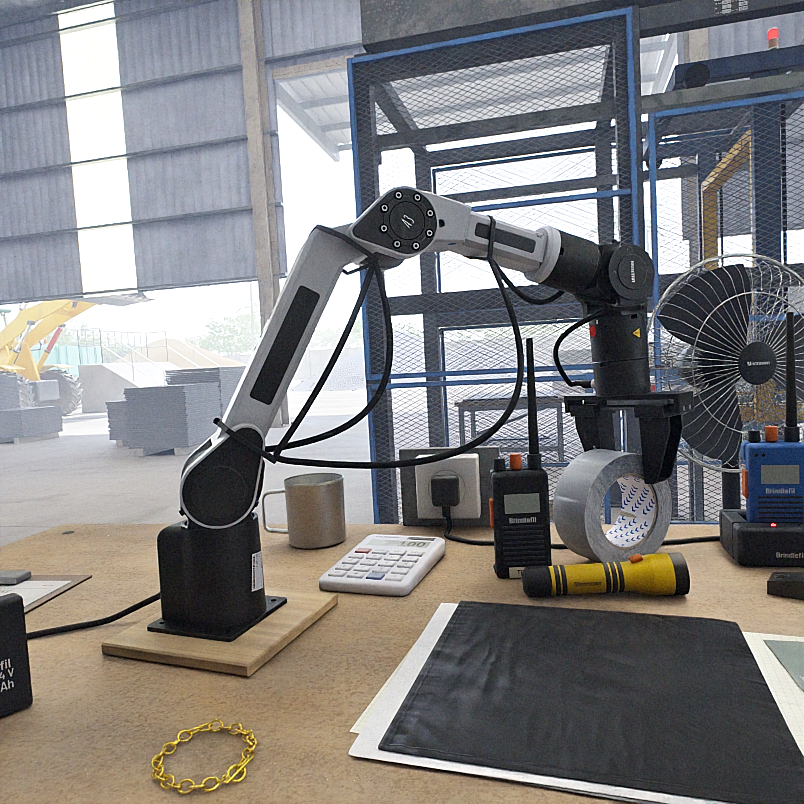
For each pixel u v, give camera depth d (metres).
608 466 0.647
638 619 0.532
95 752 0.393
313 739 0.394
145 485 5.898
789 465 0.658
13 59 12.151
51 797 0.353
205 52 11.164
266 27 10.851
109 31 11.597
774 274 2.568
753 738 0.364
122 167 11.756
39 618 0.620
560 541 0.776
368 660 0.494
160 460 7.550
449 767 0.356
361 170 2.946
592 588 0.587
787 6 2.494
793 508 0.661
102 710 0.442
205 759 0.380
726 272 1.170
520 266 0.639
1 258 12.590
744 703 0.400
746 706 0.396
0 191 12.468
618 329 0.655
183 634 0.533
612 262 0.641
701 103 2.690
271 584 0.680
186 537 0.540
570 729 0.383
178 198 11.523
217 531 0.532
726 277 1.171
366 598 0.624
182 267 11.615
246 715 0.425
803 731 0.373
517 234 0.617
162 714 0.433
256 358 0.545
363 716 0.415
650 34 2.656
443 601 0.606
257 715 0.425
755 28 9.053
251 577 0.550
